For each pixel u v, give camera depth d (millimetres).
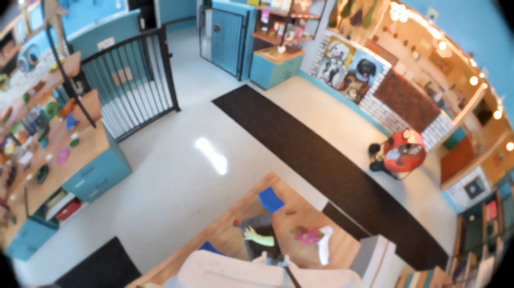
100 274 731
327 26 2307
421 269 968
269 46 2632
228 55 2527
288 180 1746
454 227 1284
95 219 1073
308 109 2546
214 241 526
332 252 533
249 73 2755
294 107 2521
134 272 890
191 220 1344
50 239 636
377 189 1780
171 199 1429
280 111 2409
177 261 450
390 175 1901
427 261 1022
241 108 2333
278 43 1882
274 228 587
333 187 1747
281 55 2354
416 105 1818
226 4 2016
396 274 1024
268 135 2095
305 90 2878
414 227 1413
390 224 1466
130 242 1067
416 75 3126
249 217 585
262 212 624
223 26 2330
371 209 1596
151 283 363
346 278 121
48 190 625
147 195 1397
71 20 1187
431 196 1751
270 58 2244
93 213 1101
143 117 1811
